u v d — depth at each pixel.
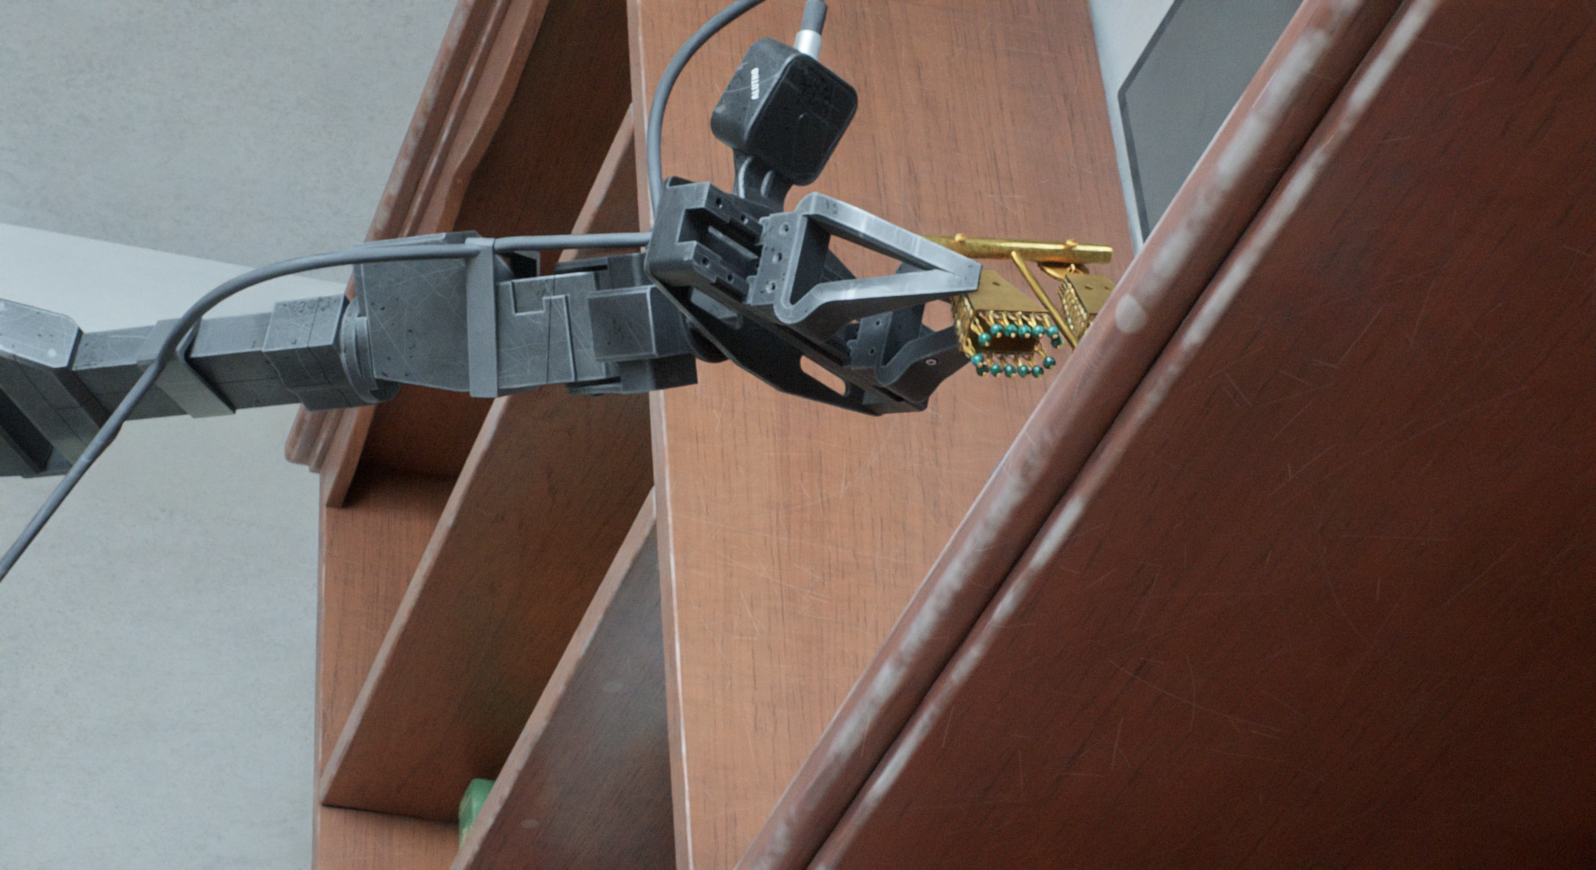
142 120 2.990
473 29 2.325
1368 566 0.864
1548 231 0.764
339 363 1.398
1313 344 0.790
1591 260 0.773
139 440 3.110
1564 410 0.818
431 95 2.375
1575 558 0.869
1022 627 0.874
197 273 3.129
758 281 1.259
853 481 1.782
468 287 1.363
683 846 1.606
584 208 1.993
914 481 1.798
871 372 1.300
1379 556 0.861
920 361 1.278
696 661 1.669
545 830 1.983
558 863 2.014
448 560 2.235
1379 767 0.944
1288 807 0.957
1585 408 0.818
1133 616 0.874
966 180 1.961
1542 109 0.731
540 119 2.378
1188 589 0.866
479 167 2.413
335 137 3.026
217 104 2.981
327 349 1.390
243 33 2.914
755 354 1.294
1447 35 0.710
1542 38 0.713
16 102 2.959
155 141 3.012
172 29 2.903
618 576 1.792
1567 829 0.980
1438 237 0.762
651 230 1.356
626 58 2.336
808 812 0.959
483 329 1.365
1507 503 0.847
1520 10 0.706
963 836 0.956
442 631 2.300
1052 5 2.089
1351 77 0.729
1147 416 0.808
